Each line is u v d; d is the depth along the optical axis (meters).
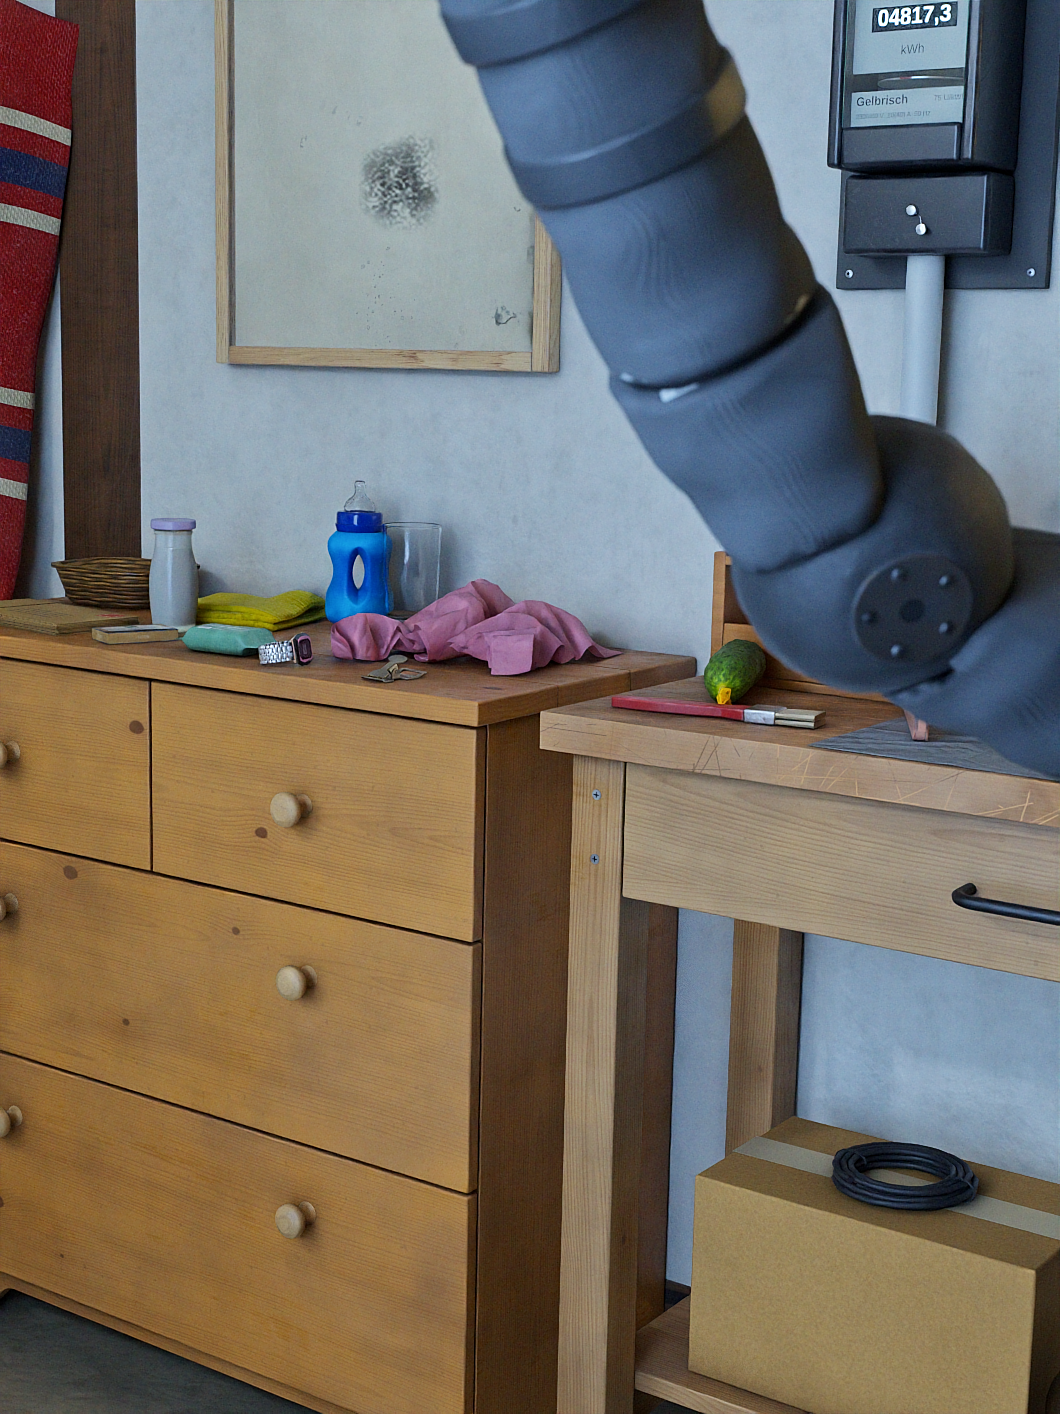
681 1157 2.305
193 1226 2.211
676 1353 2.013
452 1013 1.966
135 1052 2.230
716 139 0.585
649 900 1.833
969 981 2.075
